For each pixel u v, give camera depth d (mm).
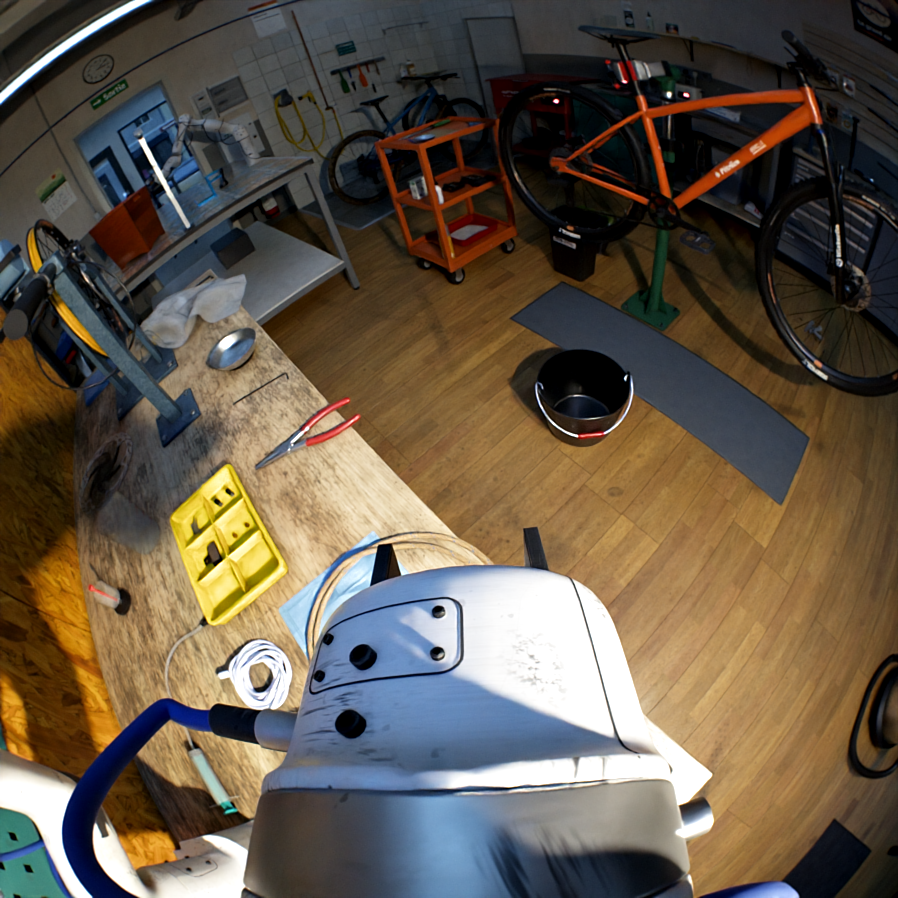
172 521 527
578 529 1332
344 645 76
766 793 612
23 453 537
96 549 566
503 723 53
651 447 1429
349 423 574
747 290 1779
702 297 1805
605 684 62
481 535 1399
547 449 1525
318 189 1813
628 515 1314
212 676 411
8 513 412
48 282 321
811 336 1514
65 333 1599
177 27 1434
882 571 836
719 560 1138
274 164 1850
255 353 738
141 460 659
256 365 716
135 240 1499
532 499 1430
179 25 1429
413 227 2732
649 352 1668
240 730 73
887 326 1282
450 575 86
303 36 2236
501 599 77
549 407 1356
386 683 63
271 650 409
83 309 441
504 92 2518
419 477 1577
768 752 706
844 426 1213
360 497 513
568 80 2121
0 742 135
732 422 1389
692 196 956
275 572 450
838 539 997
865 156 881
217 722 74
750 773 690
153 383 608
